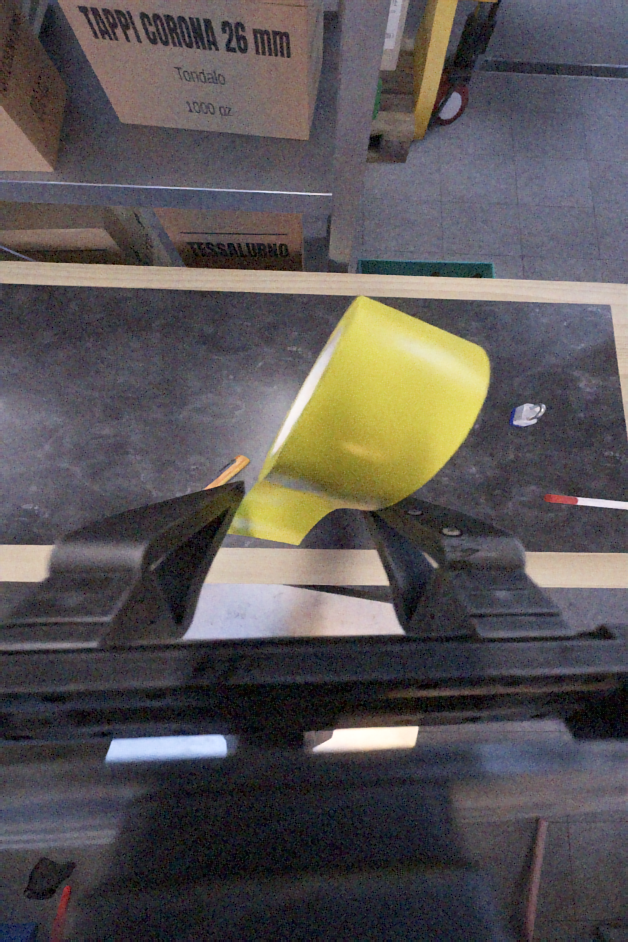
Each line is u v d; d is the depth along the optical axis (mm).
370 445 79
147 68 366
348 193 413
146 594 69
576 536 481
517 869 1126
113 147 418
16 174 407
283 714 61
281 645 56
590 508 489
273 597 533
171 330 516
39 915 921
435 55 1324
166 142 422
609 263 1548
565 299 548
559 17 1804
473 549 71
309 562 464
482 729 1196
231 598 531
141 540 68
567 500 471
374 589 1267
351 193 413
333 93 444
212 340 516
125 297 523
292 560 464
